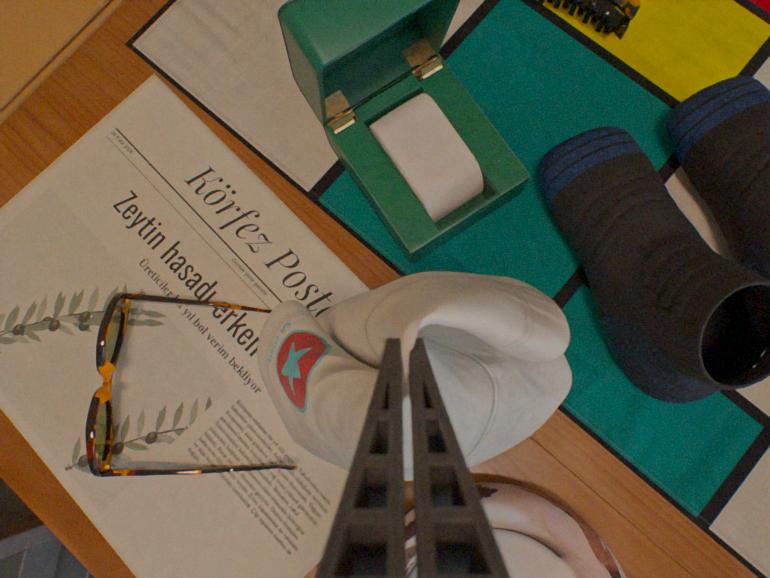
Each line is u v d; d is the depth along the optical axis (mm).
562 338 205
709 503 431
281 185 495
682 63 498
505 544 414
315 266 480
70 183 505
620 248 393
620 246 393
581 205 414
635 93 495
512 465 443
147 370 470
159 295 482
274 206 492
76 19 523
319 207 489
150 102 516
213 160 502
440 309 168
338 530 105
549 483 440
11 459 462
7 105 518
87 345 476
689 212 473
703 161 431
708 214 472
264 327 299
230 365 468
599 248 406
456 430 207
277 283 479
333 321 311
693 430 441
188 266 485
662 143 485
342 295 474
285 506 445
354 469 118
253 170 499
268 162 499
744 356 390
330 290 475
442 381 192
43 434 464
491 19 515
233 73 517
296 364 248
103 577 442
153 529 446
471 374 218
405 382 153
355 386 201
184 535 445
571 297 465
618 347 415
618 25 502
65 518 451
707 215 472
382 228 483
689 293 339
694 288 338
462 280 212
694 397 399
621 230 394
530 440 446
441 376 193
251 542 441
